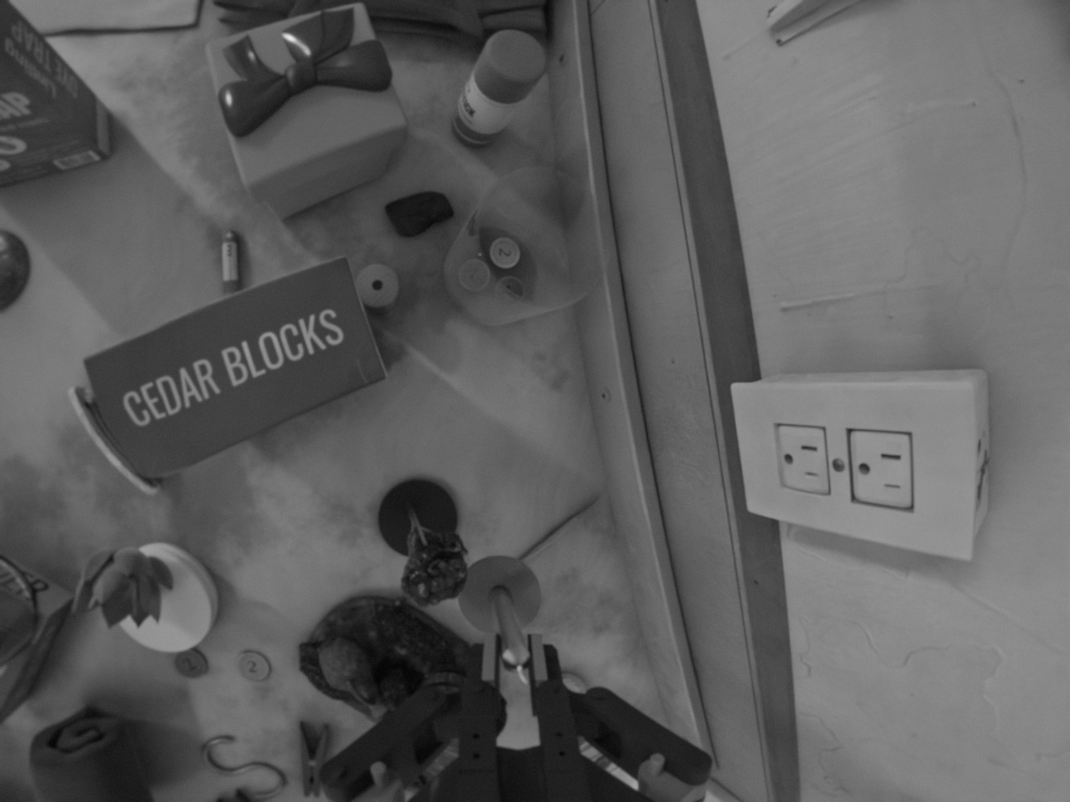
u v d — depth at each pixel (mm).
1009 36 116
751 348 242
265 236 202
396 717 98
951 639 173
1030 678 140
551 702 129
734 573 292
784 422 189
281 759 156
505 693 291
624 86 292
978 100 133
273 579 190
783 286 223
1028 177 127
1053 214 123
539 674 145
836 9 163
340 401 238
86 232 111
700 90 232
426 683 224
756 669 285
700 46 227
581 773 92
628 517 356
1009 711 146
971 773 159
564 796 82
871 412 156
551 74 340
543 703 127
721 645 321
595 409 363
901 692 196
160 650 116
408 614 241
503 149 321
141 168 133
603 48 305
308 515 215
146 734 97
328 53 157
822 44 175
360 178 234
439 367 287
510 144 325
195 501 161
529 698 304
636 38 273
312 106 160
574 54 306
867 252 184
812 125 191
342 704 201
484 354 311
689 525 322
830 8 165
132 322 137
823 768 251
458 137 291
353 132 177
